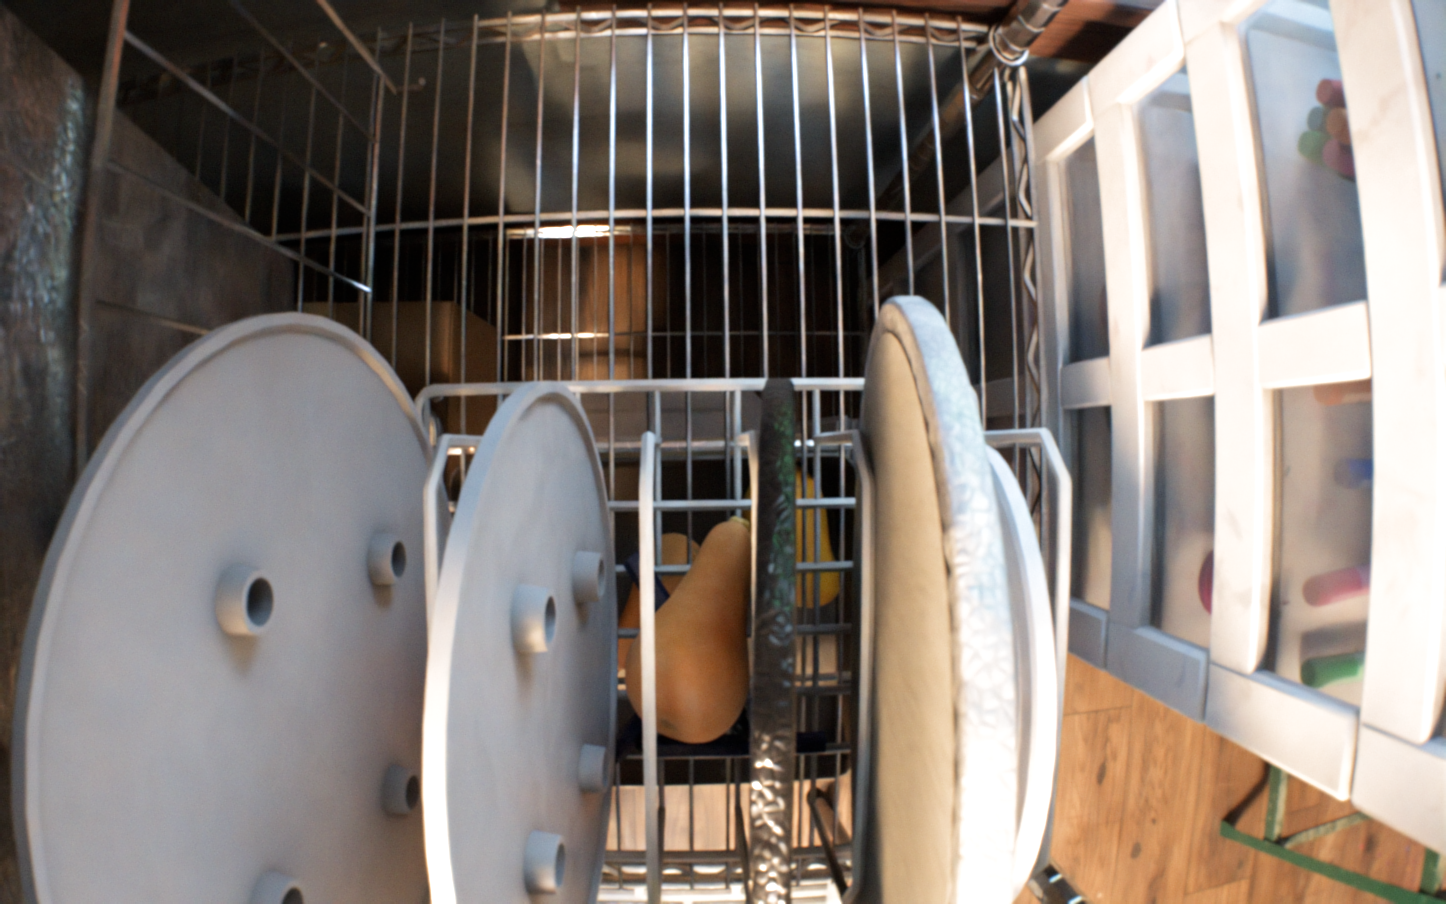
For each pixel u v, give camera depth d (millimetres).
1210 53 292
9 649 156
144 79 449
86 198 194
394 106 630
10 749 151
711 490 605
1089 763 1106
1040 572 250
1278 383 268
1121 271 394
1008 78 464
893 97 638
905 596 225
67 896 143
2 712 150
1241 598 290
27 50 154
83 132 190
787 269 1106
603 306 1106
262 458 247
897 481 245
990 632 146
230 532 228
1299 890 1106
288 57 315
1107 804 1106
